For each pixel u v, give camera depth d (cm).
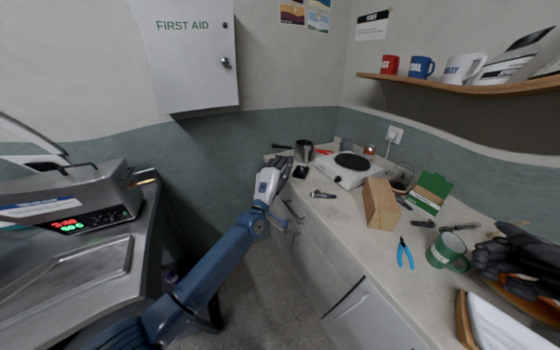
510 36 35.2
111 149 53.5
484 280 30.4
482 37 37.7
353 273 46.2
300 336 80.3
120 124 51.5
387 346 36.1
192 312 28.6
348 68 89.0
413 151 69.3
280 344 75.9
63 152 44.7
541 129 34.3
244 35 58.7
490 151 41.2
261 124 85.7
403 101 67.0
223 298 98.5
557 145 33.7
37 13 34.0
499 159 39.9
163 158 68.9
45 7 34.0
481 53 32.9
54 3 34.0
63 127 42.4
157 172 70.3
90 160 50.2
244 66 66.2
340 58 86.0
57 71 37.5
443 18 42.6
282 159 59.1
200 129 71.5
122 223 47.2
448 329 23.9
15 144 41.1
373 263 39.0
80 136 45.3
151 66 39.7
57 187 32.3
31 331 25.0
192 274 34.0
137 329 21.5
